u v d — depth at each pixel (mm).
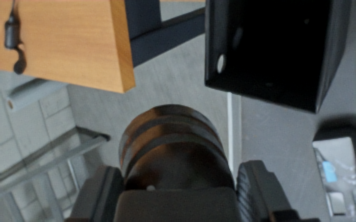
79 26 439
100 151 2113
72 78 494
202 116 214
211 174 151
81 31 441
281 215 114
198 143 166
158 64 1555
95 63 451
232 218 76
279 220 112
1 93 1630
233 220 75
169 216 77
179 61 1484
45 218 2006
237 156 390
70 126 2105
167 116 198
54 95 1952
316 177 350
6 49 525
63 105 2026
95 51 442
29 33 513
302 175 359
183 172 147
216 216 77
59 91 1981
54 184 2047
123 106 1808
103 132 2008
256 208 124
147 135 181
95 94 1898
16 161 1771
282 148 359
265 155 375
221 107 1467
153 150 162
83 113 2042
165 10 1409
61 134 2048
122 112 1833
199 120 202
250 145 381
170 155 154
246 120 370
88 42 442
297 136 343
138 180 153
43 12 471
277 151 364
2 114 1652
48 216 2028
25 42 530
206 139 177
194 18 589
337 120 311
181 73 1506
